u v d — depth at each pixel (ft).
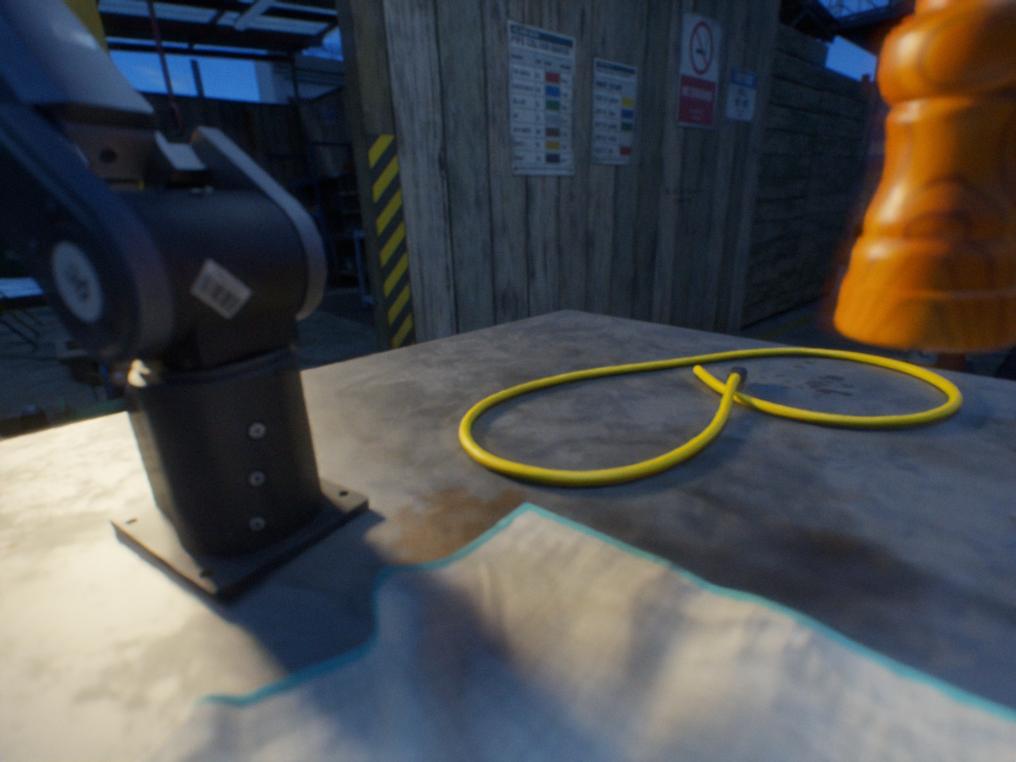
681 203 9.041
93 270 0.540
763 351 1.557
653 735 0.460
